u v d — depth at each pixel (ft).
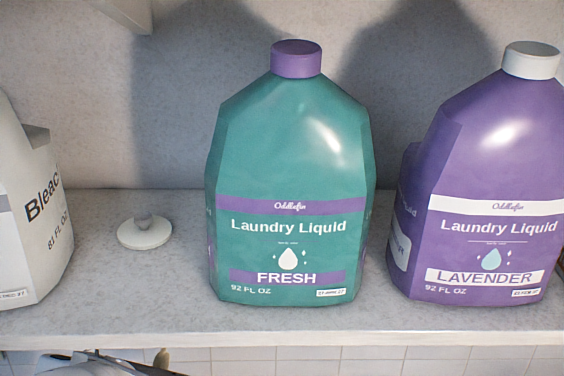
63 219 2.010
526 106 1.557
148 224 2.179
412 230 1.836
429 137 1.704
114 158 2.427
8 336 1.796
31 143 1.801
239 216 1.708
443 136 1.635
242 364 3.166
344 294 1.907
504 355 3.200
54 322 1.845
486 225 1.743
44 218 1.840
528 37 2.198
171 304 1.922
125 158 2.429
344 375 3.250
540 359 3.230
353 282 1.885
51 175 1.891
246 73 2.232
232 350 3.099
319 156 1.590
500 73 1.606
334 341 1.868
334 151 1.586
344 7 2.105
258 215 1.694
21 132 1.711
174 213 2.361
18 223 1.722
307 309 1.919
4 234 1.716
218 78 2.240
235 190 1.659
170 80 2.238
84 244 2.178
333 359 3.171
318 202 1.668
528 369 3.276
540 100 1.557
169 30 2.128
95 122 2.329
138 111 2.308
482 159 1.623
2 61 2.172
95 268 2.065
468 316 1.917
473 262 1.827
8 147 1.628
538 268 1.864
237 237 1.756
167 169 2.467
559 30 2.187
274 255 1.782
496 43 2.206
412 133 2.413
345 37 2.168
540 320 1.913
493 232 1.759
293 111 1.531
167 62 2.197
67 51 2.160
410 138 2.426
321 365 3.195
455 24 2.158
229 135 1.570
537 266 1.857
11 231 1.719
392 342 1.880
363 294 1.988
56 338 1.808
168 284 2.003
